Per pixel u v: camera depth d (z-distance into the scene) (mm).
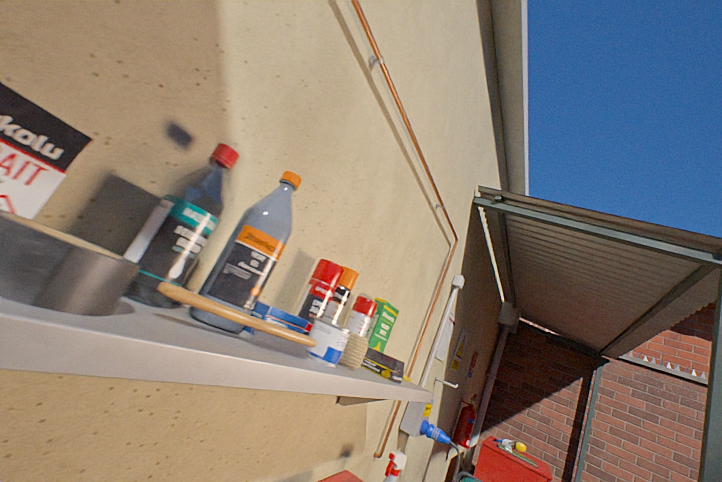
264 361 360
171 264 397
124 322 271
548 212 1601
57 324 202
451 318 1884
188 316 439
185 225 404
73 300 231
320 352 548
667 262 1463
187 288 510
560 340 3499
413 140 993
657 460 2857
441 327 1687
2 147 288
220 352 312
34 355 195
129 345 238
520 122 1878
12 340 186
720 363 1060
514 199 1648
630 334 2465
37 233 213
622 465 2942
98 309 251
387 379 755
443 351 1886
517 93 1712
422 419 1505
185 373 281
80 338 212
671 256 1409
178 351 271
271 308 540
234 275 449
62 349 206
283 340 480
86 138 333
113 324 251
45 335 197
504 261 2492
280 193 509
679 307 1731
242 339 443
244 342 426
